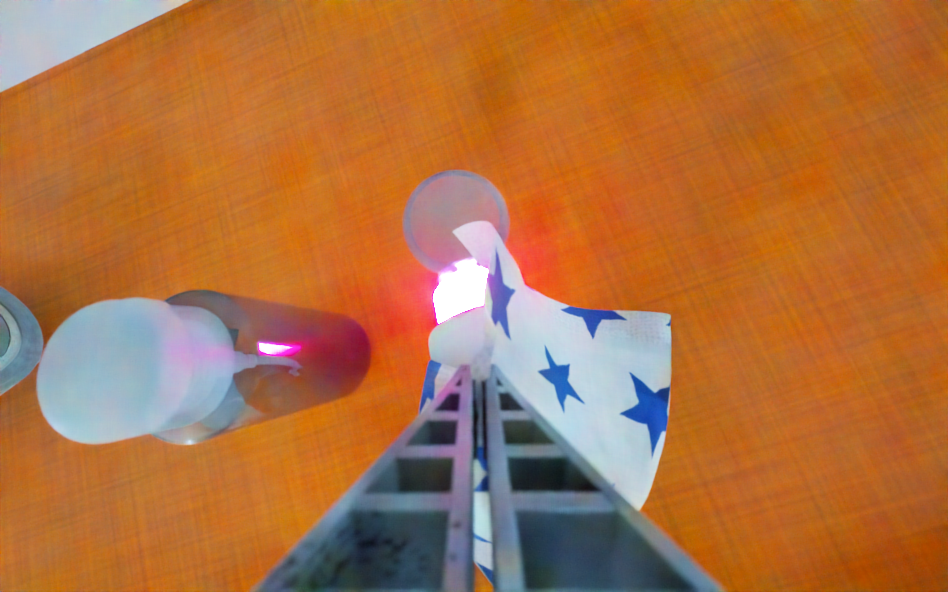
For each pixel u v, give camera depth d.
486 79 0.259
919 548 0.182
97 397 0.107
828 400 0.197
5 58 0.310
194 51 0.305
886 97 0.216
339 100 0.275
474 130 0.254
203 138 0.290
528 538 0.059
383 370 0.238
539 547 0.060
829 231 0.210
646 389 0.193
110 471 0.258
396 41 0.275
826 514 0.190
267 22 0.297
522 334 0.156
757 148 0.223
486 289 0.122
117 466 0.258
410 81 0.268
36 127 0.320
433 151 0.257
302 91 0.282
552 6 0.259
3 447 0.275
